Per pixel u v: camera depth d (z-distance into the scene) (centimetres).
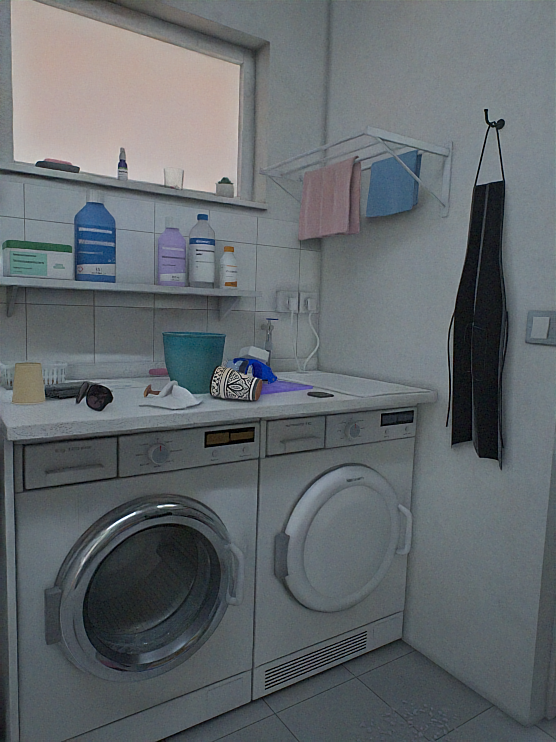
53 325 167.5
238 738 142.8
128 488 127.1
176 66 192.5
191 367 147.6
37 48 168.1
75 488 120.4
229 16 188.0
